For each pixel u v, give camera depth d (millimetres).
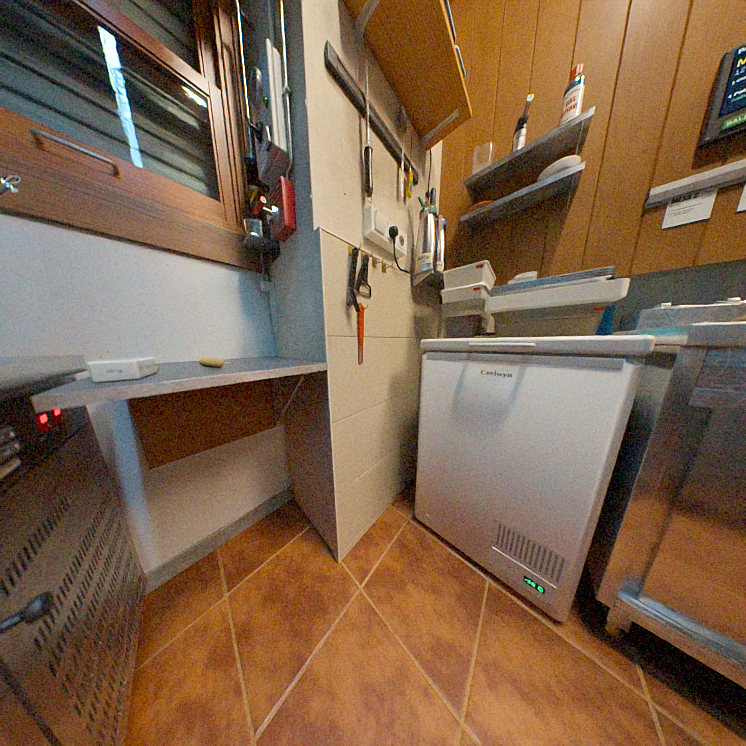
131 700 408
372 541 751
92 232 443
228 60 578
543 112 691
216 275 630
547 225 733
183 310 580
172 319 565
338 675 444
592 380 399
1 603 181
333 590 601
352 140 537
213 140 605
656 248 574
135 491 549
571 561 468
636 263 604
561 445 449
